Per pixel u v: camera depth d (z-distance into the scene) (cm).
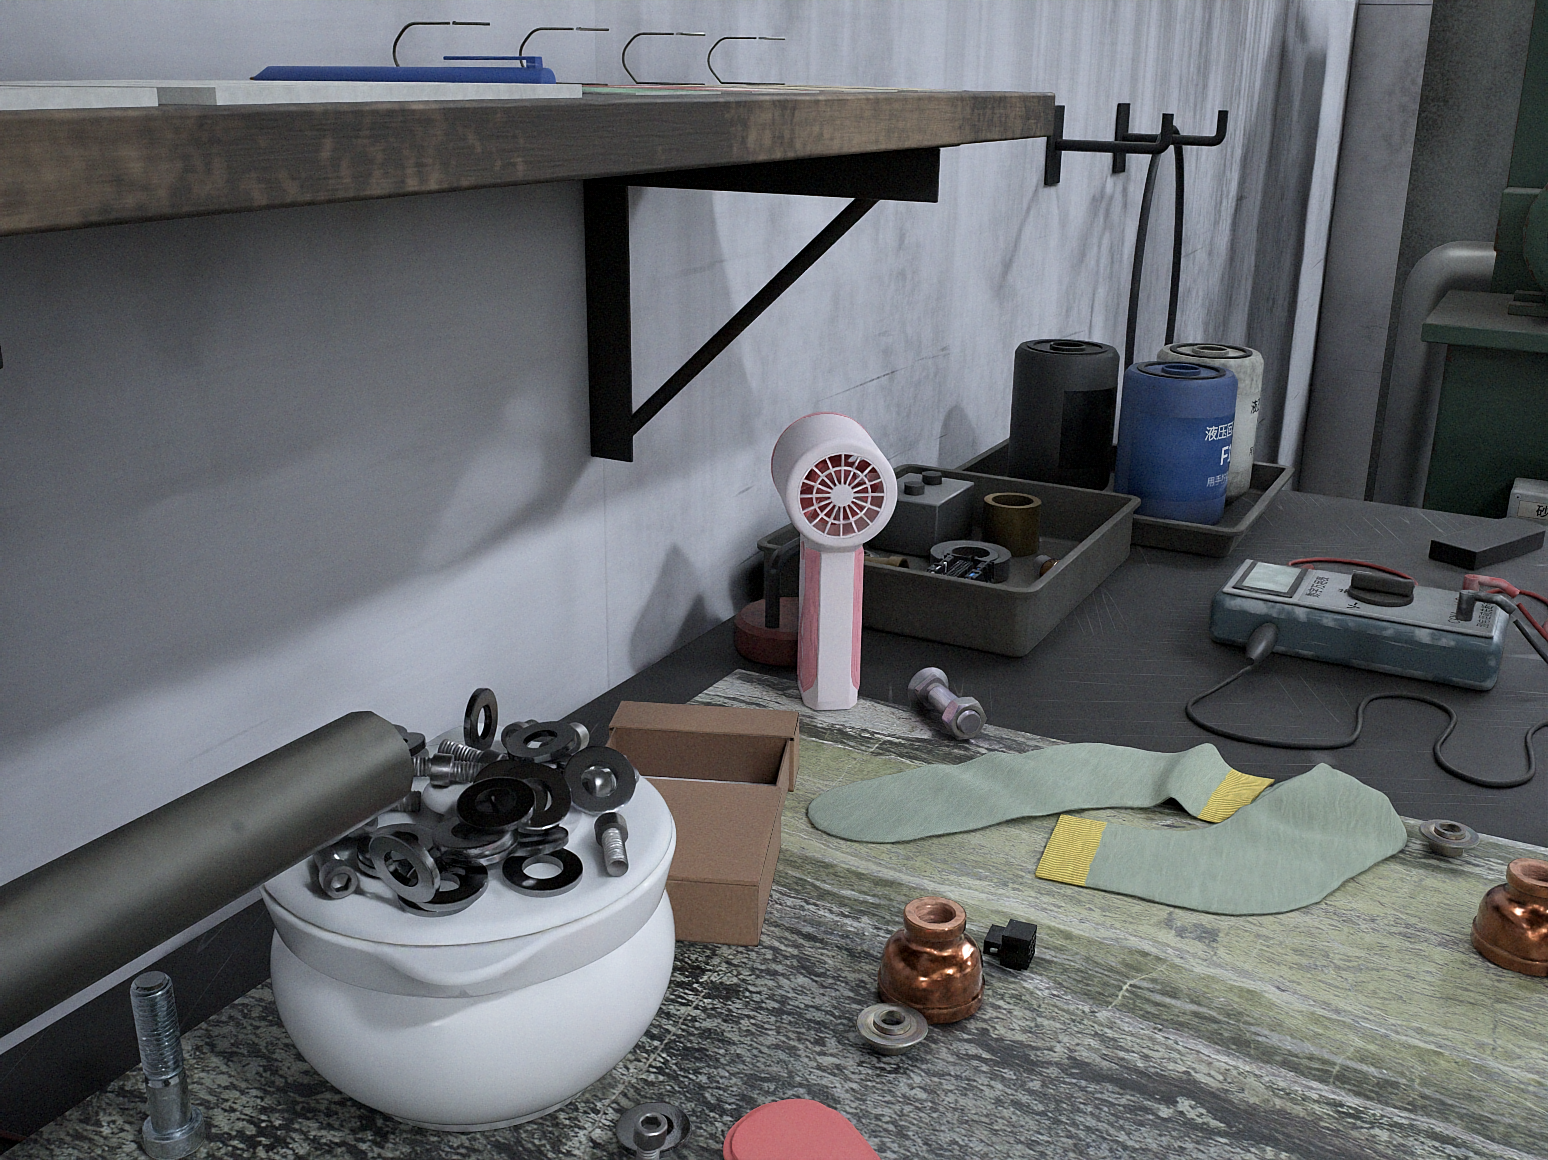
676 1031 59.2
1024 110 78.3
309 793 32.2
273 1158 51.9
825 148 59.2
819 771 81.5
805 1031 59.3
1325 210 319.0
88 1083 55.9
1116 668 96.9
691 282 97.0
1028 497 119.6
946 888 69.9
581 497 90.1
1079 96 160.3
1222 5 209.6
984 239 142.3
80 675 60.4
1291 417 323.7
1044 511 121.8
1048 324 163.7
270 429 67.3
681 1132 53.0
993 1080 56.5
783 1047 58.3
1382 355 331.7
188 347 62.5
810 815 76.3
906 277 127.5
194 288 62.3
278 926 50.9
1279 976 63.3
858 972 63.3
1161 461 120.2
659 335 94.7
